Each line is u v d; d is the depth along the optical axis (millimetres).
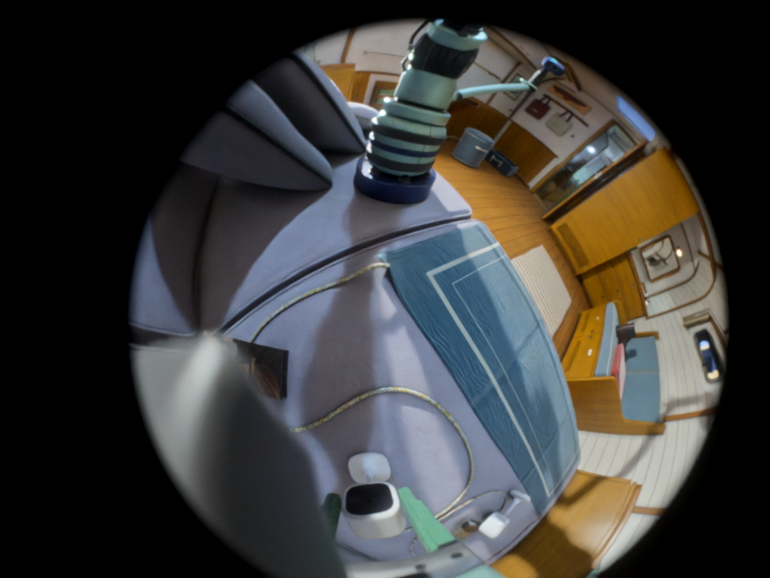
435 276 273
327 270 221
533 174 1586
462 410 241
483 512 200
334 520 54
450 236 307
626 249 813
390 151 183
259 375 130
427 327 249
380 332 226
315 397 177
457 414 237
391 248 261
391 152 185
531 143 1240
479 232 342
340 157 270
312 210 223
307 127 120
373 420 196
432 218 312
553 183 1818
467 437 233
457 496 200
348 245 242
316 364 187
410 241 277
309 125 117
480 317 288
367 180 231
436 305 263
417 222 298
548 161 1269
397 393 216
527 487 244
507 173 1557
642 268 910
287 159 109
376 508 84
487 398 258
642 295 842
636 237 645
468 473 218
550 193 2221
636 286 893
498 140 1551
